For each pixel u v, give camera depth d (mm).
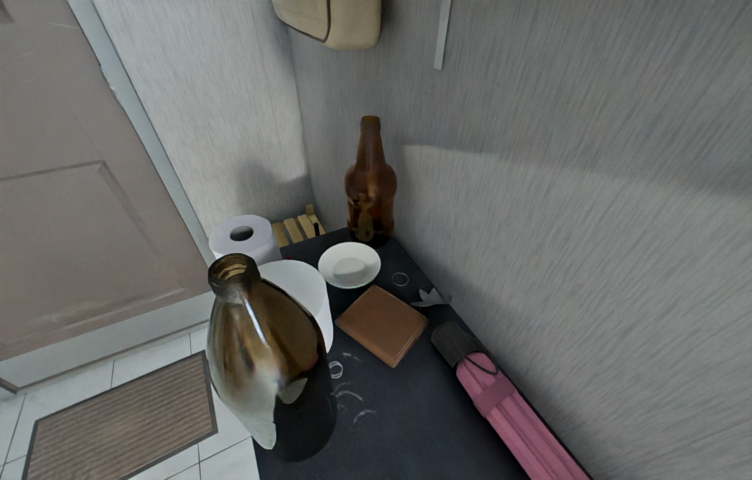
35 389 1253
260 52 919
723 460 236
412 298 512
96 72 786
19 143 801
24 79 737
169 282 1255
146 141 915
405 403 392
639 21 202
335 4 381
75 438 1124
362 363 430
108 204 981
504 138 328
